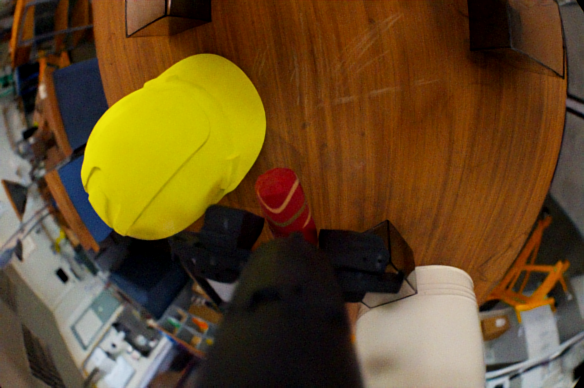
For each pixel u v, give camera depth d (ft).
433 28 0.423
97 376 4.027
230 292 1.729
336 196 0.884
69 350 4.602
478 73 0.432
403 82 0.565
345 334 0.185
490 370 2.742
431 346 0.560
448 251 0.826
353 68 0.599
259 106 0.767
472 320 0.596
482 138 0.535
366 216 0.886
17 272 4.555
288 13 0.552
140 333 6.508
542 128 0.371
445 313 0.655
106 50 0.823
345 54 0.581
